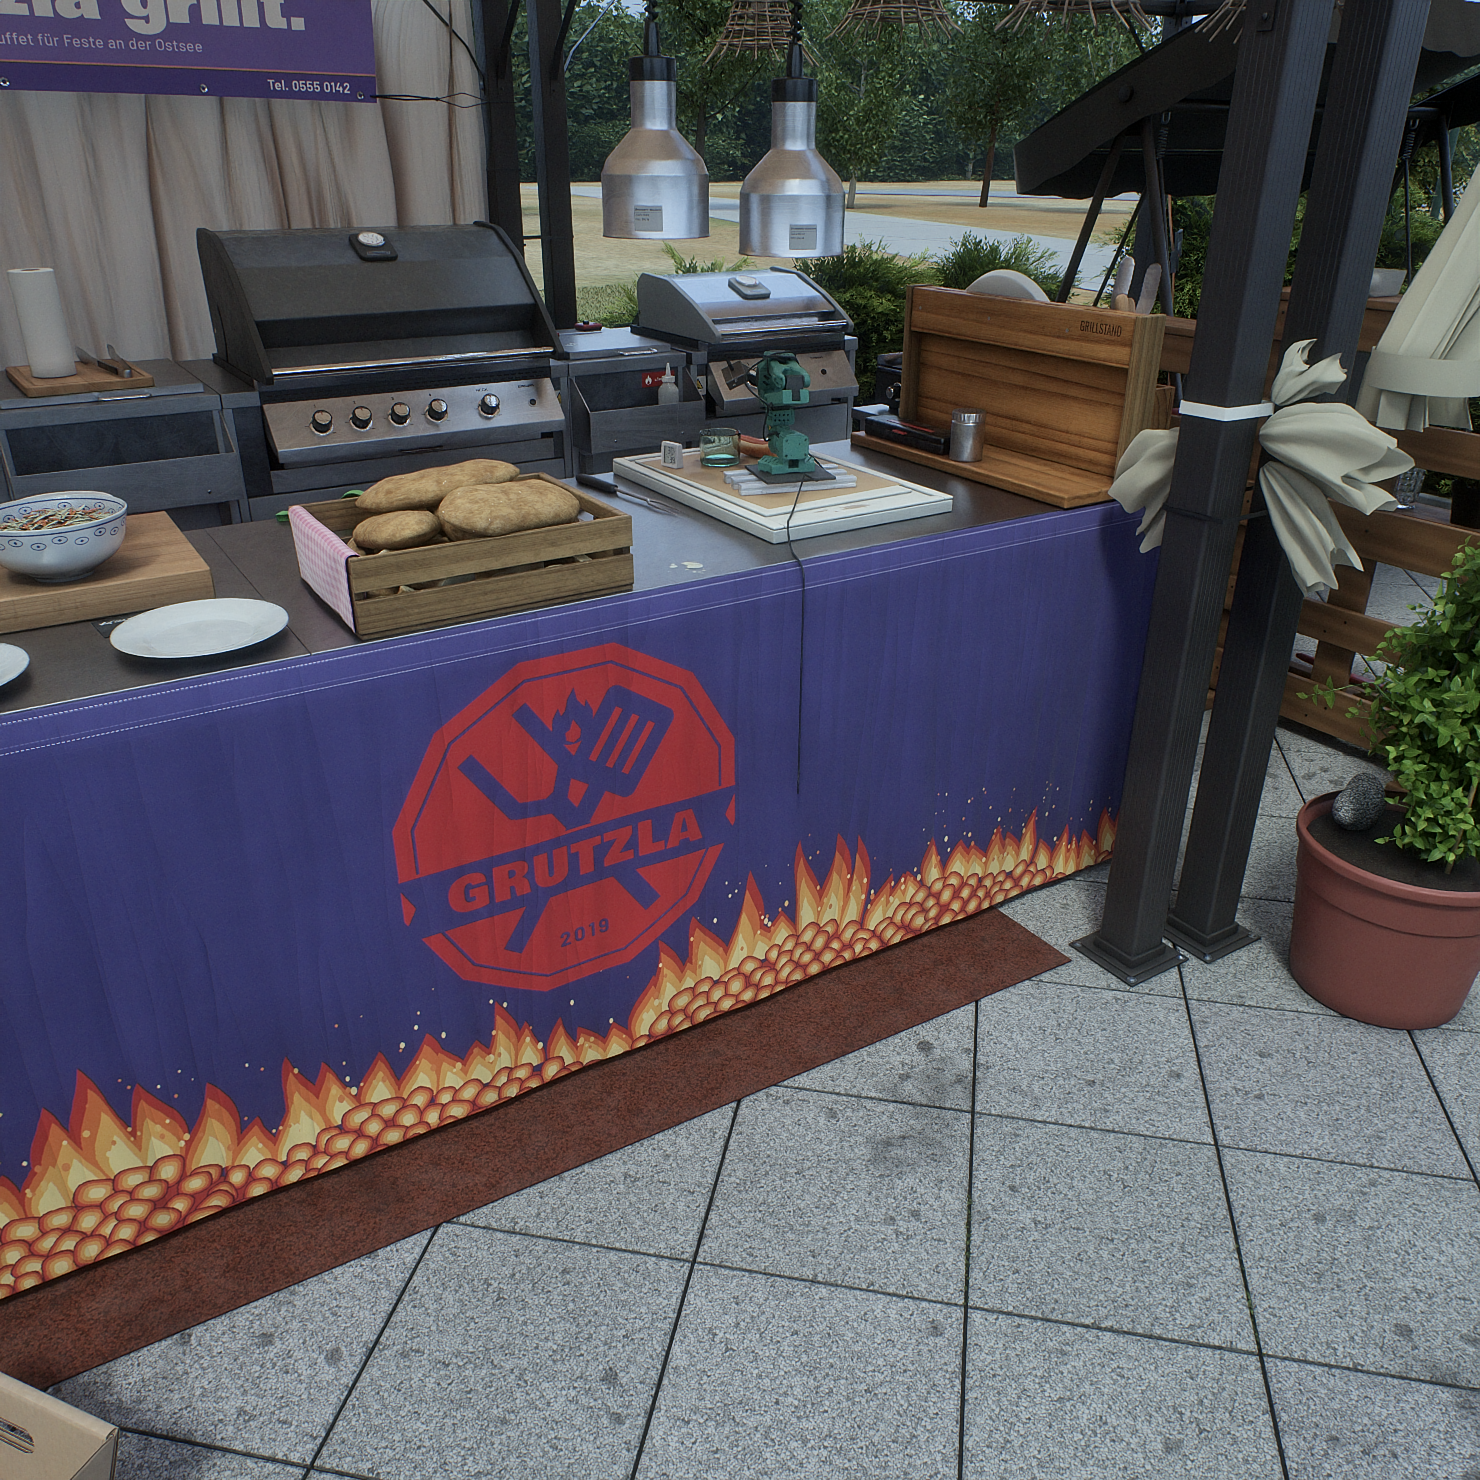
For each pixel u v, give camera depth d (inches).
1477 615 78.41
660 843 81.21
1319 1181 77.31
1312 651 159.62
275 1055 71.52
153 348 154.08
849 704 85.80
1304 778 127.01
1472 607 80.81
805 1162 78.58
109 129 142.57
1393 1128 81.55
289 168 153.62
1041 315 95.44
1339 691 130.62
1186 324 137.32
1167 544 84.46
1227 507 81.84
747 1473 60.08
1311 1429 62.28
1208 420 79.43
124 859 62.36
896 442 105.93
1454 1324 67.92
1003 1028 90.62
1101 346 91.23
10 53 131.83
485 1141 79.81
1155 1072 86.39
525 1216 74.52
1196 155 189.45
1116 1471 60.28
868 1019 91.17
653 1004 86.03
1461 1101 83.86
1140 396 90.16
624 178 79.71
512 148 163.38
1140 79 150.23
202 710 61.83
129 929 63.77
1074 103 160.51
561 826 76.31
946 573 86.37
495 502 67.82
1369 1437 61.91
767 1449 61.20
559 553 70.09
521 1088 82.34
